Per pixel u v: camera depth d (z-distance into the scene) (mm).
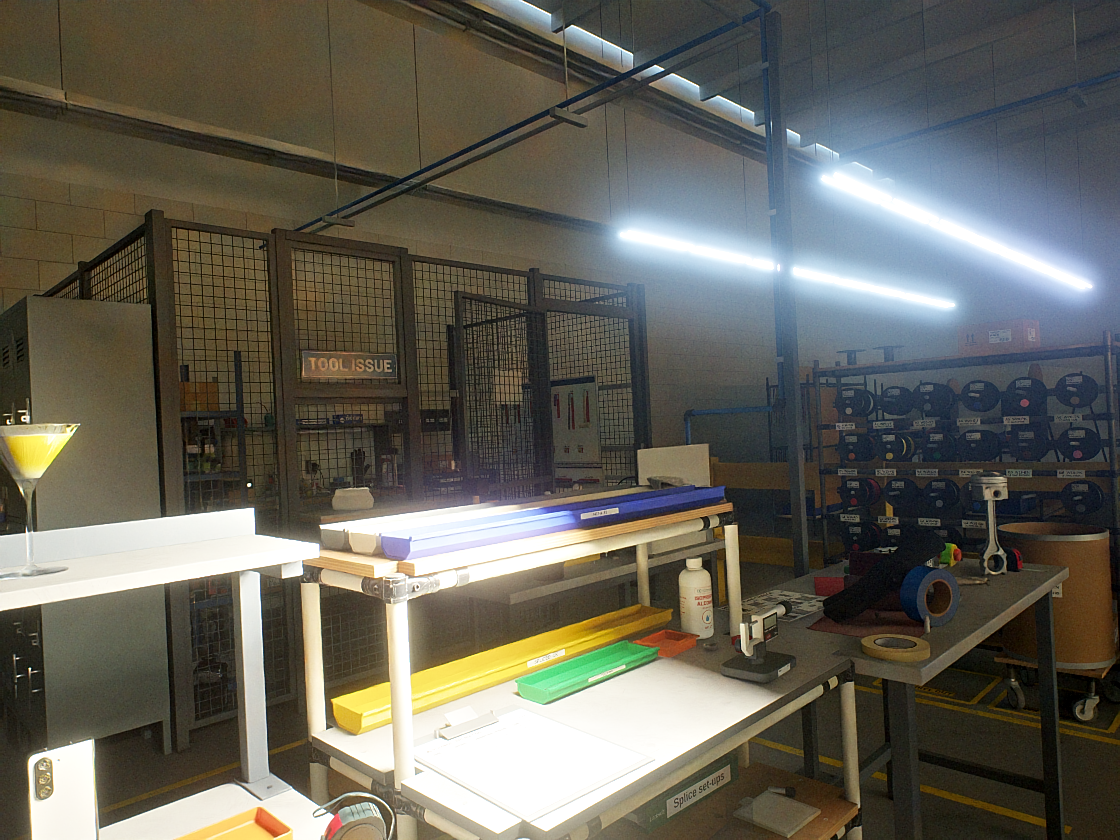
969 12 9111
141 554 1002
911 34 9576
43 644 3039
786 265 2806
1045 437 3844
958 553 2406
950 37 9704
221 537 1126
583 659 1454
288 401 3773
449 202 6437
